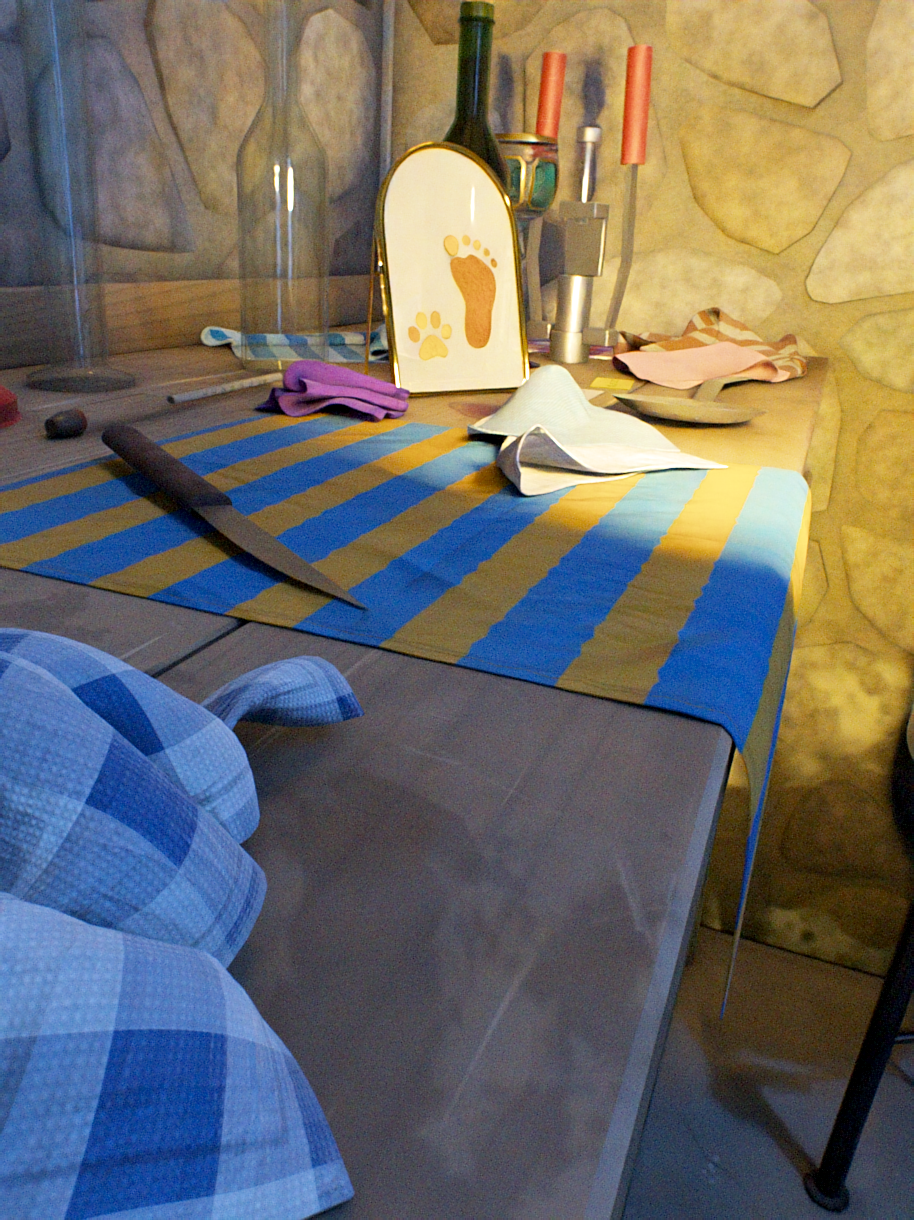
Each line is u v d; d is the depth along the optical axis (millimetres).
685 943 196
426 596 327
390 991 158
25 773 130
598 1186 128
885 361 1173
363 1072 143
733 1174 1107
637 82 889
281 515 409
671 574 364
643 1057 151
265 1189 117
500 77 1245
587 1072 145
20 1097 102
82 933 112
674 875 191
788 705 1349
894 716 1305
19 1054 103
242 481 461
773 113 1143
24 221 781
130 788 137
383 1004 155
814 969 1432
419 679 268
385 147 1318
